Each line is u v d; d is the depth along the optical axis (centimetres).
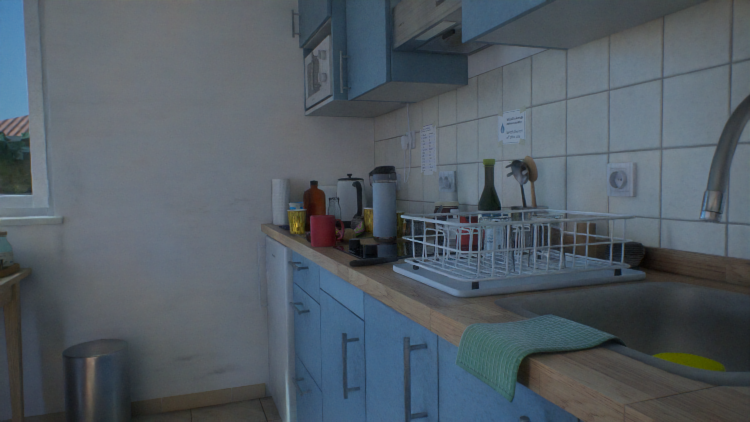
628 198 125.2
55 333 240.9
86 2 238.7
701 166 107.3
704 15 105.6
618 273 106.9
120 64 244.6
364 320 132.4
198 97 256.7
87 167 242.1
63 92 237.4
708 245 106.5
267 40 266.3
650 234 119.6
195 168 257.8
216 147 260.6
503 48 170.9
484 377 66.3
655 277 108.5
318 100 247.1
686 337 97.6
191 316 260.5
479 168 187.2
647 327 99.1
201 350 262.8
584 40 133.2
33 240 236.3
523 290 96.1
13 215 241.8
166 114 252.2
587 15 112.7
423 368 98.6
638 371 56.3
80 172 241.2
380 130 278.3
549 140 151.2
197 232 259.5
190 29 254.0
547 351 61.8
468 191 195.0
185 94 254.6
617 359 60.1
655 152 117.6
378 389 122.5
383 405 119.7
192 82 255.4
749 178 98.3
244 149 265.1
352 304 139.3
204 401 263.7
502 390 62.6
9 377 226.5
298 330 208.2
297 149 274.1
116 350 227.6
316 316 178.5
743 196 99.5
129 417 235.4
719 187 77.2
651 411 46.6
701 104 106.8
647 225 120.3
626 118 124.9
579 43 136.1
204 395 263.6
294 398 219.9
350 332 141.9
